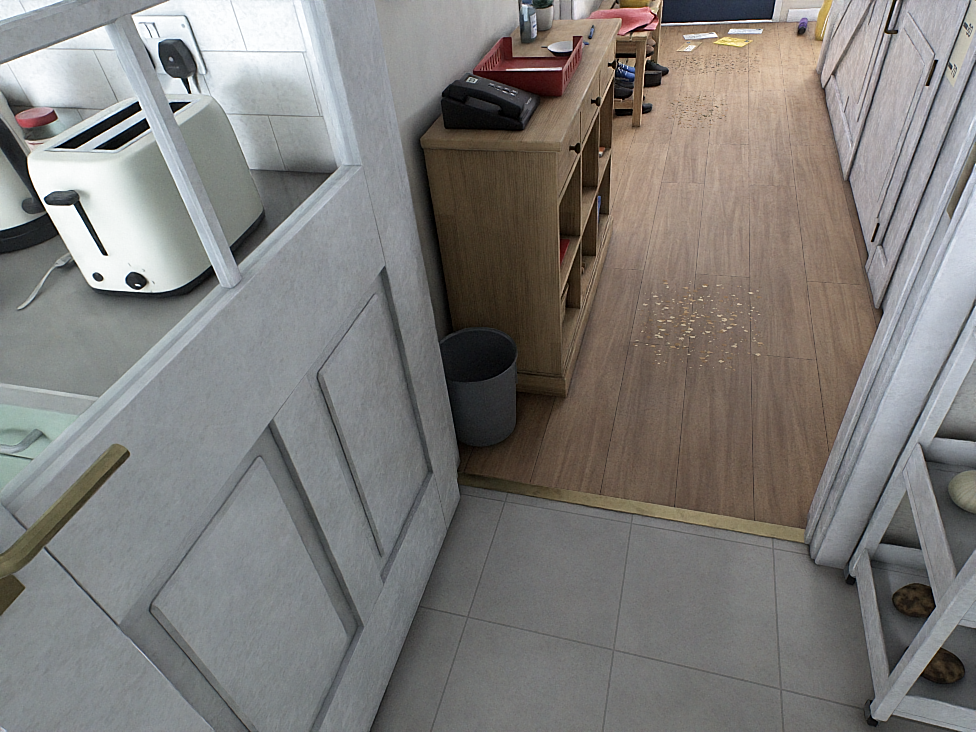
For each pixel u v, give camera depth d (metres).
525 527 1.653
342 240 0.983
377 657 1.306
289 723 1.013
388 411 1.230
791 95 3.675
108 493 0.622
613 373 2.064
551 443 1.861
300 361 0.909
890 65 2.444
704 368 2.046
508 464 1.815
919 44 2.146
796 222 2.657
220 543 0.798
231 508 0.810
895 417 1.187
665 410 1.922
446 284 1.843
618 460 1.793
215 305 0.749
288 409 0.895
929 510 1.067
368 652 1.260
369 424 1.158
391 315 1.211
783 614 1.432
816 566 1.511
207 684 0.822
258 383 0.823
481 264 1.765
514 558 1.588
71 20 0.546
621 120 3.631
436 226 1.724
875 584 1.362
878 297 2.176
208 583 0.786
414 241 1.347
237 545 0.831
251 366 0.805
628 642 1.411
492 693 1.355
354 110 0.975
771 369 2.017
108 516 0.626
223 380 0.759
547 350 1.905
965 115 0.959
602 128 2.425
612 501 1.688
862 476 1.300
